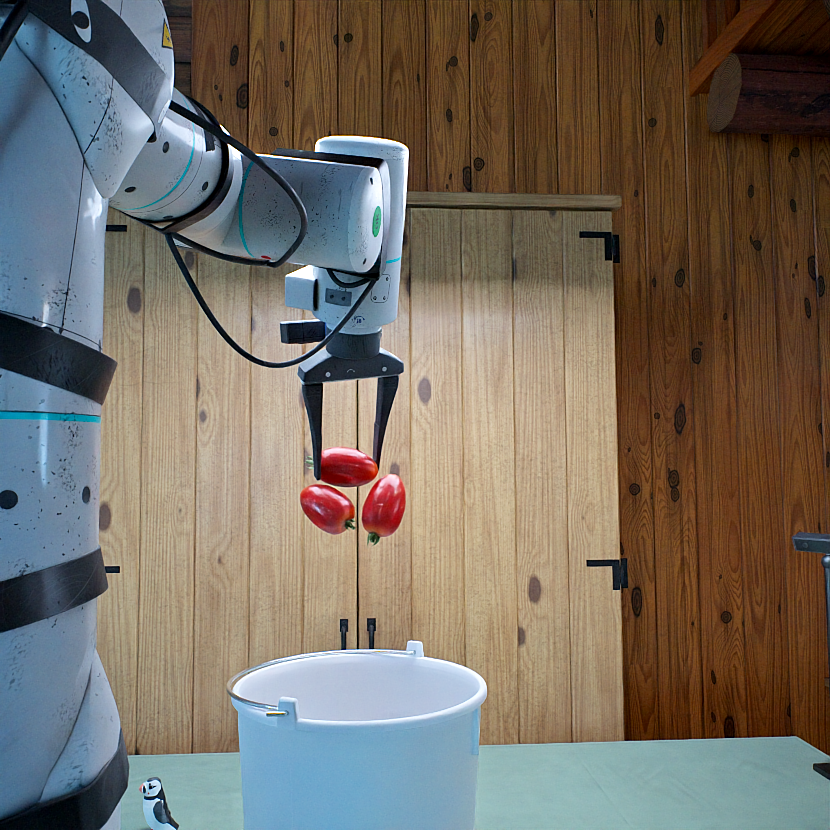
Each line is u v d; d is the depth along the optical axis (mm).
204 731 1679
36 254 334
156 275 1741
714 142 2531
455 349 1773
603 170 2500
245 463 1725
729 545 2440
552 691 1733
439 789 845
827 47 2266
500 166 2479
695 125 2531
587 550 1760
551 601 1747
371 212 730
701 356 2477
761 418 2476
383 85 2475
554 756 1482
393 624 1721
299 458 1733
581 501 1767
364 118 2461
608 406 1786
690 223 2506
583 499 1767
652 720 2386
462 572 1738
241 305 1749
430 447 1753
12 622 321
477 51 2501
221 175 636
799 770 1407
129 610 1687
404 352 1765
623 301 2474
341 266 748
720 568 2433
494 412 1768
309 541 1722
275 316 1752
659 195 2506
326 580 1718
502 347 1780
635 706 2386
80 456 354
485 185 2471
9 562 323
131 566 1693
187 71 2442
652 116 2523
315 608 1712
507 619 1737
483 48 2503
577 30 2528
